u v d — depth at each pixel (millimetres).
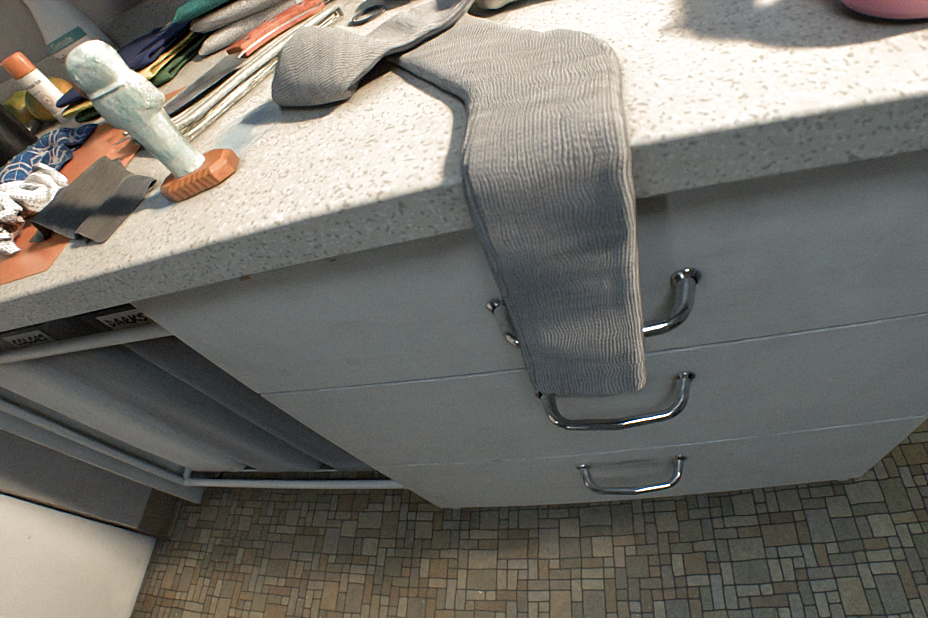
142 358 662
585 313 284
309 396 509
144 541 1130
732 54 228
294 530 1069
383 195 244
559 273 259
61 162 500
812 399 470
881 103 181
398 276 336
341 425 572
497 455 630
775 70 210
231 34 568
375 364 440
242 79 416
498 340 397
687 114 209
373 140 282
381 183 249
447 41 324
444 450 623
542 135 215
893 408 486
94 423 885
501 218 235
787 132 197
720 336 378
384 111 302
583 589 822
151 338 517
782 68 209
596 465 653
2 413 801
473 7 376
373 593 928
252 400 709
